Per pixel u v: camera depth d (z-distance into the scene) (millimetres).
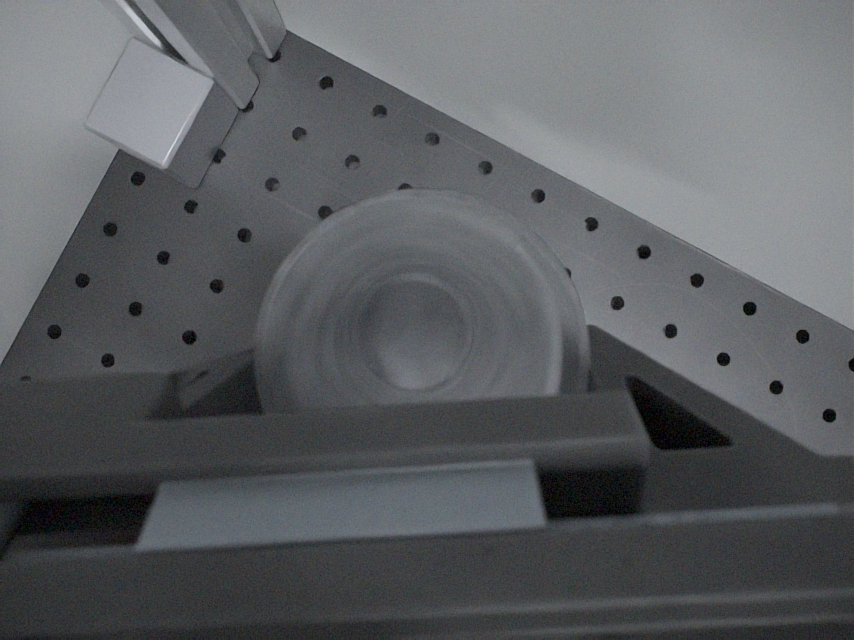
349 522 60
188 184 258
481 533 59
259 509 63
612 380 106
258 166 267
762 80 140
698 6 128
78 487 67
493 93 221
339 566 54
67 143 232
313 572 54
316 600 52
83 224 265
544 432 64
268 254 266
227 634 52
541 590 51
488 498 61
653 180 223
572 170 255
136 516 73
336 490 64
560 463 65
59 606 53
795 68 131
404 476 64
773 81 138
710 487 86
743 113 156
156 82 231
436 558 54
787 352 268
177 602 53
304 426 68
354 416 69
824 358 268
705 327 267
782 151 163
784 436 92
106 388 76
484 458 64
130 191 266
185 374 107
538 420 66
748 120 158
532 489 62
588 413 66
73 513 74
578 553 53
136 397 74
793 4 115
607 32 152
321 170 267
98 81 231
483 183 268
